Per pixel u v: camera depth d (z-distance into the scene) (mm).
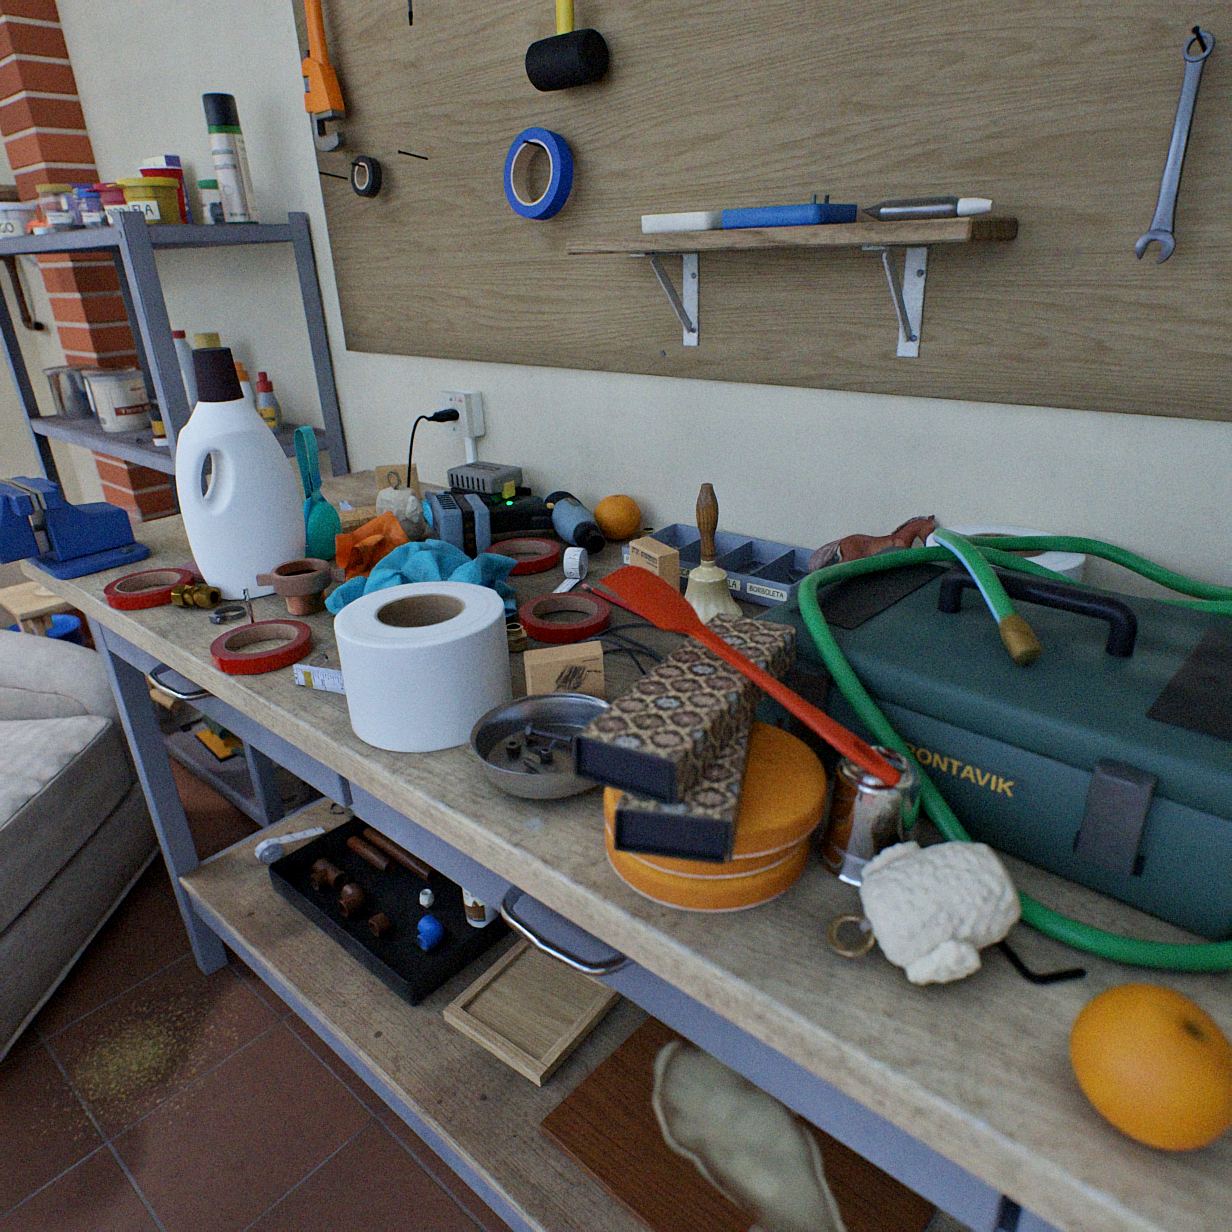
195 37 1676
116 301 2244
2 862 1432
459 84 1247
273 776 1845
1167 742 515
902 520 1030
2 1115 1400
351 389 1716
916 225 773
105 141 2066
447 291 1409
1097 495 880
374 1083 1225
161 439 1703
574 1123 1078
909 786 557
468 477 1357
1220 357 763
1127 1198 384
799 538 1135
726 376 1109
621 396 1257
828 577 732
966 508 974
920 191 882
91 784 1672
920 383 947
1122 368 815
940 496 990
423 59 1277
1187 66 693
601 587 1101
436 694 730
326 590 1125
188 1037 1528
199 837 2061
